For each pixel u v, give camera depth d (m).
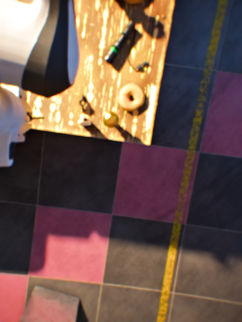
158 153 1.768
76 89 0.925
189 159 1.779
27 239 1.850
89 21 0.890
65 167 1.771
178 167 1.787
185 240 1.876
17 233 1.841
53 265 1.886
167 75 1.685
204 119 1.737
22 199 1.801
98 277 1.909
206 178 1.804
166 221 1.851
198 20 1.638
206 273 1.920
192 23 1.640
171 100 1.712
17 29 0.306
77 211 1.824
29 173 1.773
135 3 0.871
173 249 1.884
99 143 1.748
